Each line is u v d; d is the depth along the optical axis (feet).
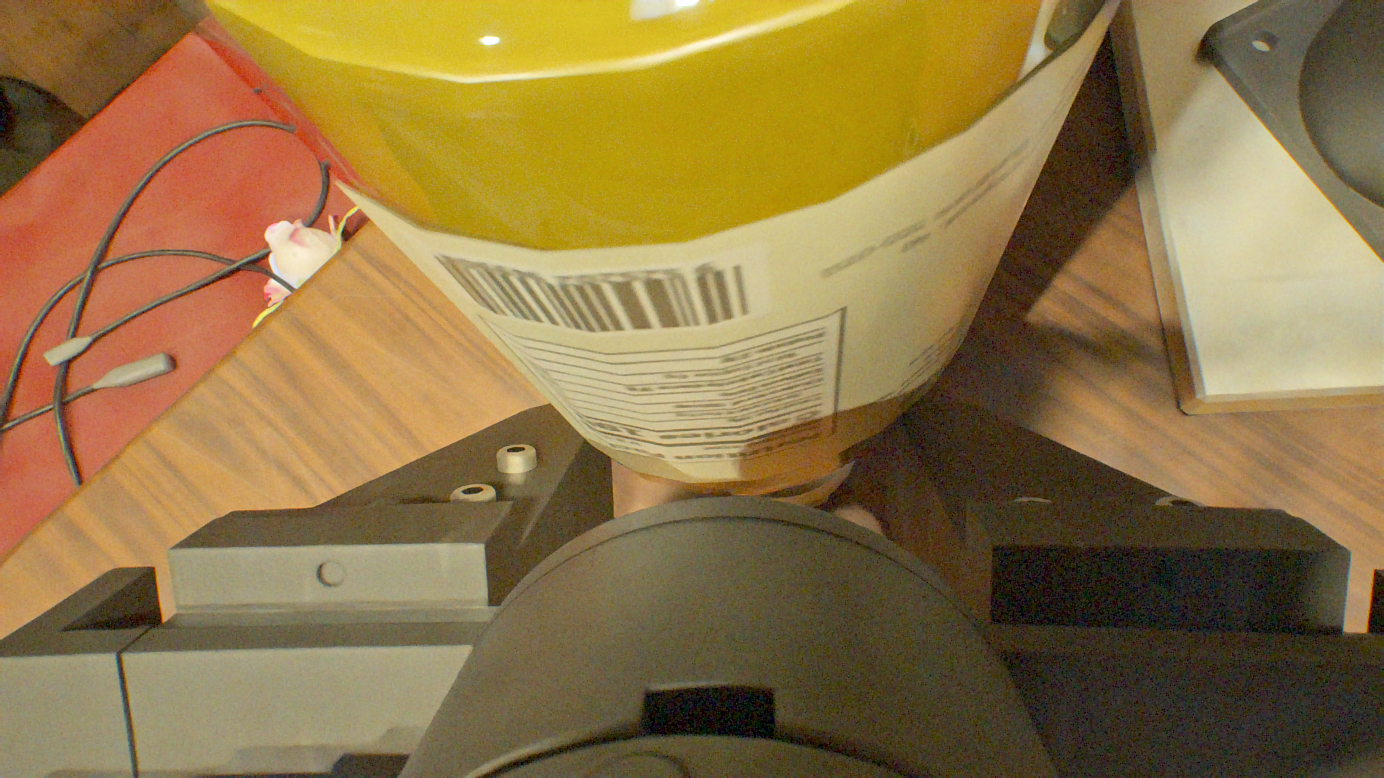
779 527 0.278
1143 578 0.336
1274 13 0.789
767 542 0.266
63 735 0.330
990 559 0.340
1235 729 0.308
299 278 1.791
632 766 0.171
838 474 0.695
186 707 0.326
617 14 0.178
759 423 0.409
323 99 0.204
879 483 0.763
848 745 0.185
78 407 1.862
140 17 4.135
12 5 4.207
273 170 1.982
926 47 0.200
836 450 0.507
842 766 0.174
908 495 0.531
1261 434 0.747
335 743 0.326
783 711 0.189
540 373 0.368
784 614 0.227
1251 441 0.746
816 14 0.176
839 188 0.239
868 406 0.451
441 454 0.521
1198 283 0.742
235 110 2.035
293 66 0.194
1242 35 0.786
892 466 0.596
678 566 0.253
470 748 0.203
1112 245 0.804
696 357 0.317
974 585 0.367
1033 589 0.339
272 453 0.823
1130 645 0.309
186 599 0.357
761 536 0.270
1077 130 0.839
